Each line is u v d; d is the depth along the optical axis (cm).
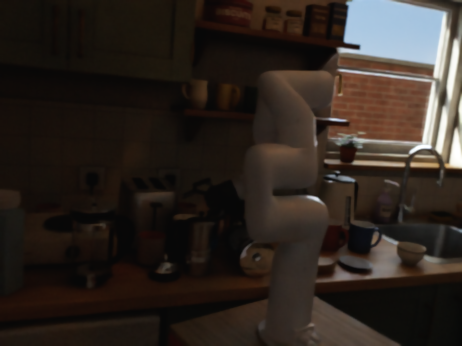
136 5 121.4
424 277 135.7
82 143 151.5
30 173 147.6
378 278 129.3
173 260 116.4
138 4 121.6
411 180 205.7
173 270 114.5
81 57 118.1
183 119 162.2
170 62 126.7
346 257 140.4
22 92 143.0
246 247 118.8
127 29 121.8
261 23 166.6
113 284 109.3
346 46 157.4
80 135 150.8
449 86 219.2
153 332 106.3
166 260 115.0
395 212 195.4
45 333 97.2
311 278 89.2
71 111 148.4
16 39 112.9
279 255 90.3
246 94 156.1
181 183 166.7
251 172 85.6
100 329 101.5
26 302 96.8
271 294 91.9
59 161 150.1
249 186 86.2
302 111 89.1
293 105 89.1
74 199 154.2
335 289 124.5
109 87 151.9
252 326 97.7
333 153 201.0
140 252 121.5
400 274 133.8
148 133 158.7
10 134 143.3
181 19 125.5
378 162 204.7
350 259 140.3
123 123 155.0
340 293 129.9
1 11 110.6
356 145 209.6
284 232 84.2
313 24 160.5
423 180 208.3
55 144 148.6
